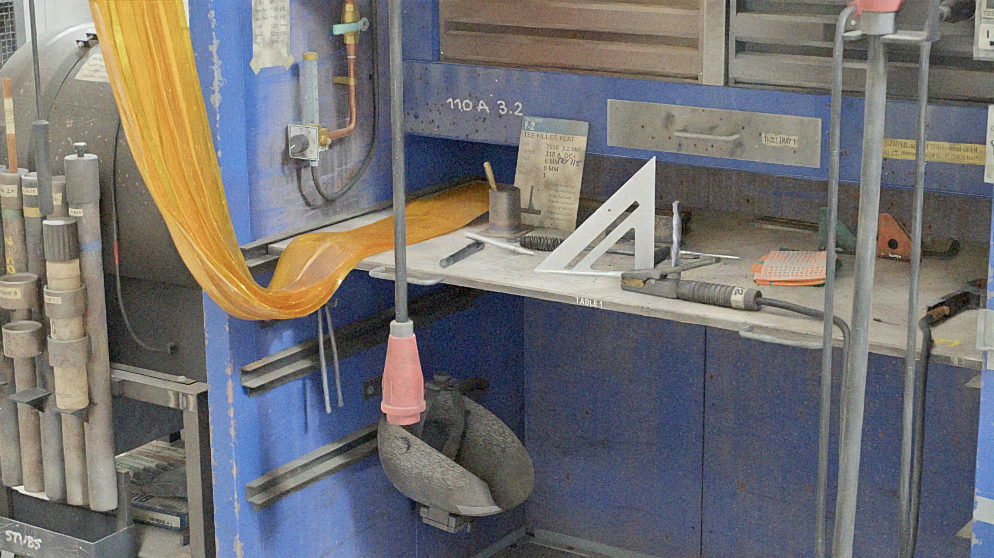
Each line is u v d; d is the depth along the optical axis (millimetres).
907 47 3090
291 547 3579
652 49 3364
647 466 4110
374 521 3809
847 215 3707
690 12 3302
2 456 3799
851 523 1968
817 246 3325
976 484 2584
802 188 3749
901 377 3720
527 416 4264
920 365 2687
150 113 3528
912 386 2561
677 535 4106
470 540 4142
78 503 3705
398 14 2931
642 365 4058
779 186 3777
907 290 3022
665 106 3347
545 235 3429
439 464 3568
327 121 3497
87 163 3493
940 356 2689
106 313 3742
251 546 3466
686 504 4074
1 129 3711
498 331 4125
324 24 3450
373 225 3522
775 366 3874
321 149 3384
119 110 3558
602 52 3418
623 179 3980
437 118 3640
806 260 3110
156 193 3501
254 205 3347
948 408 3678
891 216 3208
